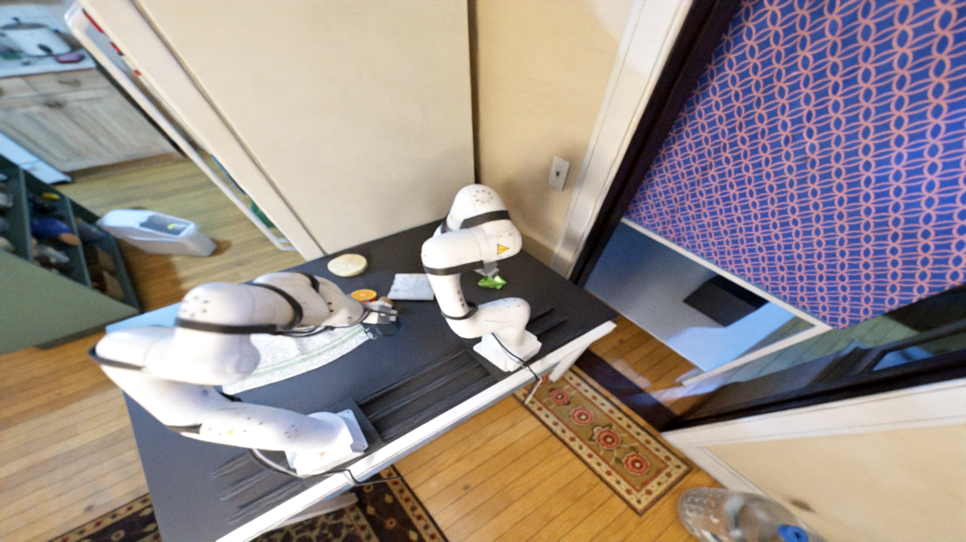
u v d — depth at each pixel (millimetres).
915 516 854
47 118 2532
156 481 675
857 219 802
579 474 1481
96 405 1619
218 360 359
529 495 1420
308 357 866
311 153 868
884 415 725
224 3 584
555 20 716
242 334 377
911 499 831
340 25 691
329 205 1021
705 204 1054
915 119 640
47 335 1724
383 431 754
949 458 700
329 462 624
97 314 1775
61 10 2475
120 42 558
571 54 738
